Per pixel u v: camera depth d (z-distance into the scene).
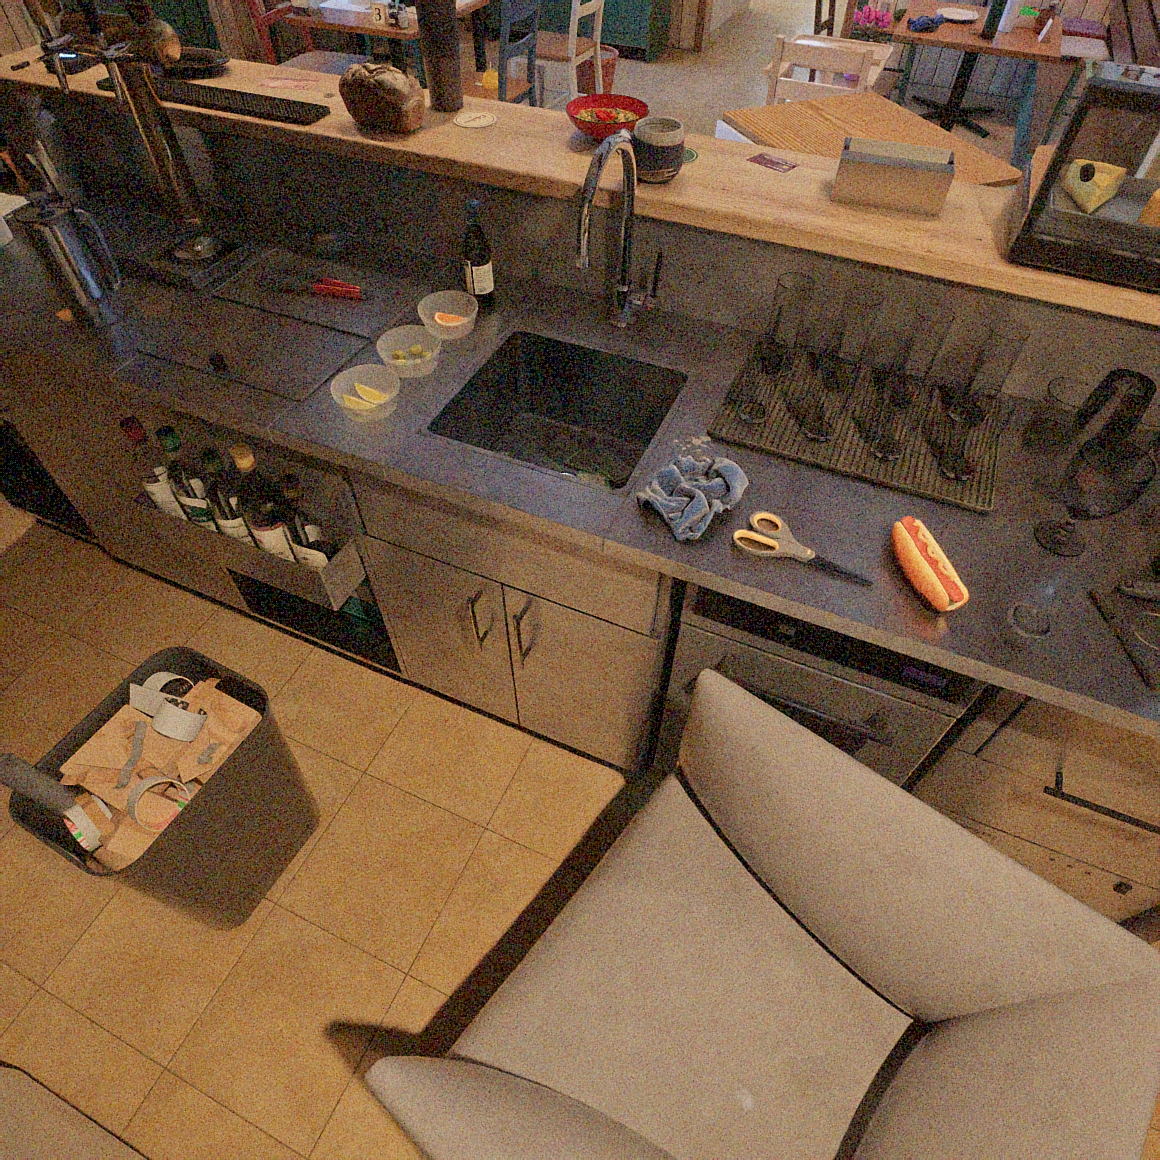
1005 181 2.102
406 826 1.679
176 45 1.398
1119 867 1.245
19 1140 1.006
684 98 4.734
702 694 1.099
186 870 1.266
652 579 1.128
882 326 1.291
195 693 1.378
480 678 1.633
